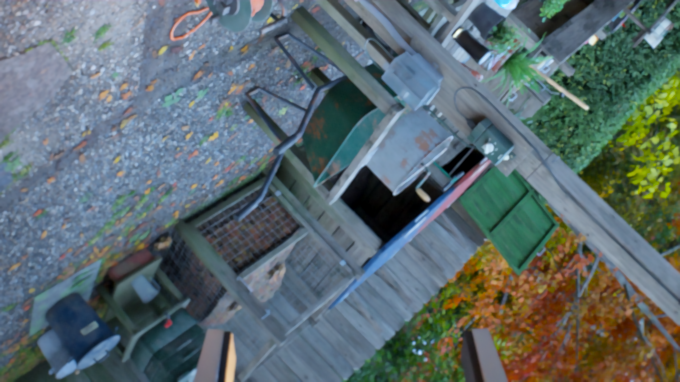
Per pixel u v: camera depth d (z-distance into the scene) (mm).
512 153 2255
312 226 4939
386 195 6165
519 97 7533
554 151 7967
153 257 4252
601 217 2189
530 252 7260
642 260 2138
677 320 2126
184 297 4765
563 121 7808
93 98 2584
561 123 7721
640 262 2142
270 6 2495
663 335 17204
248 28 3222
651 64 6997
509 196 7565
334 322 5763
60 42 2178
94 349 3620
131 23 2442
